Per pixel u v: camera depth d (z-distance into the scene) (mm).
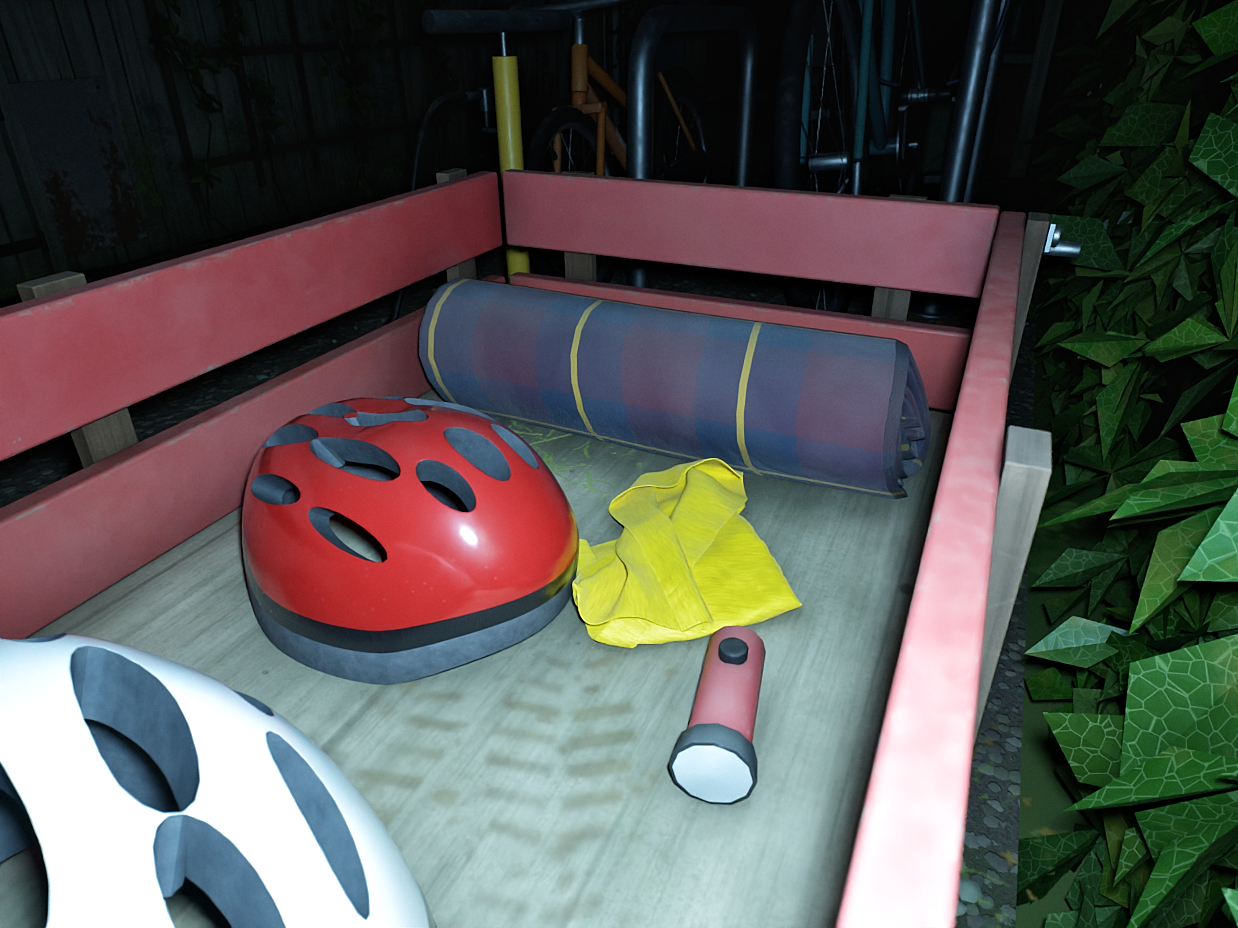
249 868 206
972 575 218
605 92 4372
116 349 467
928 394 706
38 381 431
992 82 2125
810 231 686
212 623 465
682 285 1963
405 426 424
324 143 2632
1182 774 347
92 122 1977
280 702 411
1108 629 562
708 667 390
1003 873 622
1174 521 839
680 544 500
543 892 322
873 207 657
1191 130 1029
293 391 596
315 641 421
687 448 601
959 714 175
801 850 337
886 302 704
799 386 552
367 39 2738
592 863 333
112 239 2078
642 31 1493
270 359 1554
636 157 1570
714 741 338
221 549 529
